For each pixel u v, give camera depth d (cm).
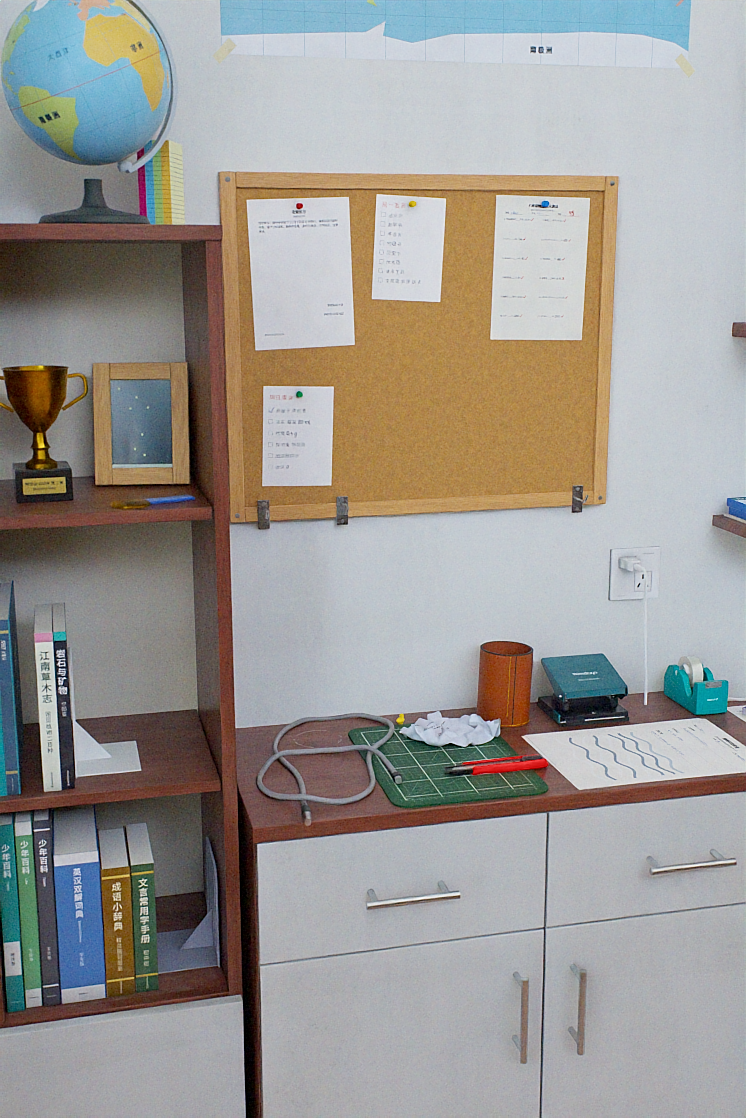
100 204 159.9
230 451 190.0
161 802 198.5
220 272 154.6
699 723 200.3
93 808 183.1
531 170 193.6
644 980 183.8
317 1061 174.0
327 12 181.8
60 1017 170.2
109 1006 172.2
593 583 210.7
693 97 197.2
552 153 193.8
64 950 171.2
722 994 187.5
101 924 171.7
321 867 168.0
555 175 192.9
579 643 212.5
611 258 197.7
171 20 177.3
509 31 188.3
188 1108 175.3
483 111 190.0
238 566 195.9
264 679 200.8
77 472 184.8
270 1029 171.3
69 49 147.7
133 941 173.4
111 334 181.8
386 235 189.2
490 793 173.7
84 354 181.6
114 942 172.6
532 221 194.0
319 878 168.3
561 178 193.1
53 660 162.5
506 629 208.8
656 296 202.6
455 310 194.2
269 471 192.6
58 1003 172.7
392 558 201.5
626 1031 184.9
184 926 192.5
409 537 201.4
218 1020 173.6
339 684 203.9
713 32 195.7
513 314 196.4
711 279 204.2
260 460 192.0
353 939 171.4
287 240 186.0
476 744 190.6
